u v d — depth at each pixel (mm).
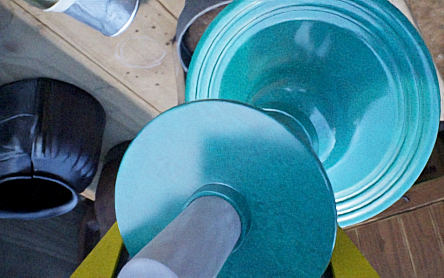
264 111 113
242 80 219
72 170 625
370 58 210
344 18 211
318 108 186
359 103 205
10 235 790
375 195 224
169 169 121
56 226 873
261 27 221
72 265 873
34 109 610
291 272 118
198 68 232
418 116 212
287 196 115
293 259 118
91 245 759
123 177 125
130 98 675
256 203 117
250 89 211
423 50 207
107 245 133
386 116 212
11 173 588
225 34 226
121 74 637
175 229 98
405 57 208
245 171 116
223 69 229
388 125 214
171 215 124
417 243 1851
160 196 123
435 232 1836
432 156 2408
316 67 202
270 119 112
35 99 616
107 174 724
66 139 613
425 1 1814
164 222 125
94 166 660
